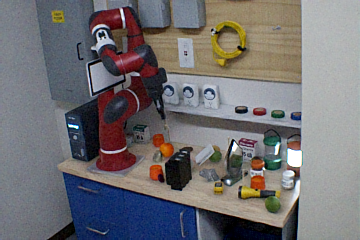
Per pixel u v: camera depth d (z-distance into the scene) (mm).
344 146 1509
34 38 2715
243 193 1812
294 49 1909
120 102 2043
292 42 1903
